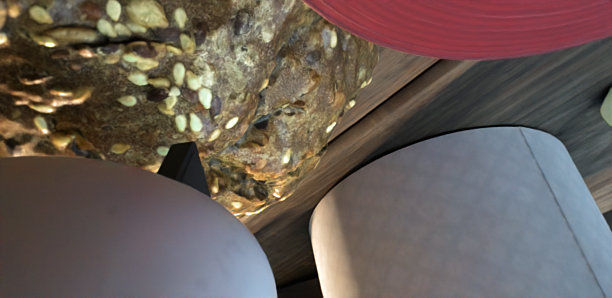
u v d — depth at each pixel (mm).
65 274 55
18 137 120
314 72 137
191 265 63
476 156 210
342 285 220
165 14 114
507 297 181
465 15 106
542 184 207
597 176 281
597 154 260
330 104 146
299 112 140
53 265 55
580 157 259
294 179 166
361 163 225
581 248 193
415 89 192
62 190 66
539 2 107
